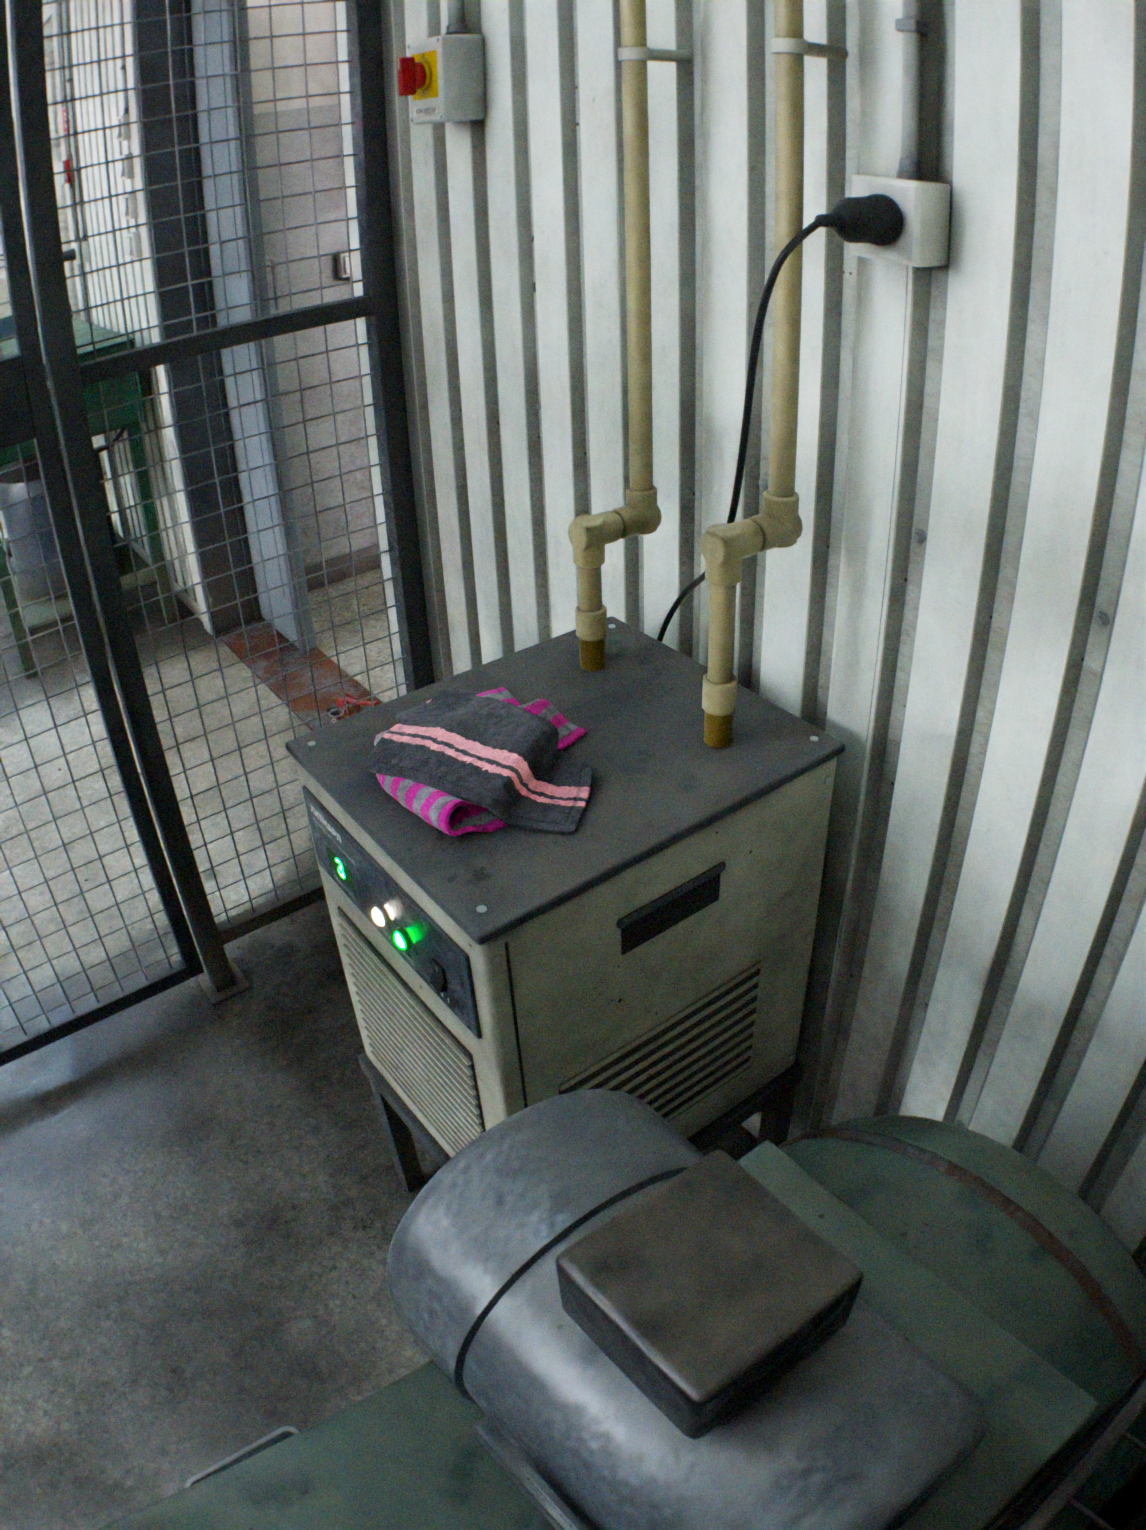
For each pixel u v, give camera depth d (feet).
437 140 4.251
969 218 2.498
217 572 9.723
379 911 3.319
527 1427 1.520
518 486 4.757
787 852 3.553
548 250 3.941
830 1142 2.905
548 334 4.156
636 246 3.190
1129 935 3.004
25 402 3.991
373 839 3.143
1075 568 2.696
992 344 2.622
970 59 2.249
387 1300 4.417
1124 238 2.172
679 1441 1.357
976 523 2.912
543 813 3.174
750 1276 1.389
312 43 7.991
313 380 9.745
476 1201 1.718
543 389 4.328
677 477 3.883
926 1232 2.404
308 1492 1.783
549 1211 1.672
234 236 7.610
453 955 2.952
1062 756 3.022
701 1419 1.266
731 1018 3.803
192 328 8.469
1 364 3.840
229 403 8.946
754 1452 1.311
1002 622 3.031
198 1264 4.513
